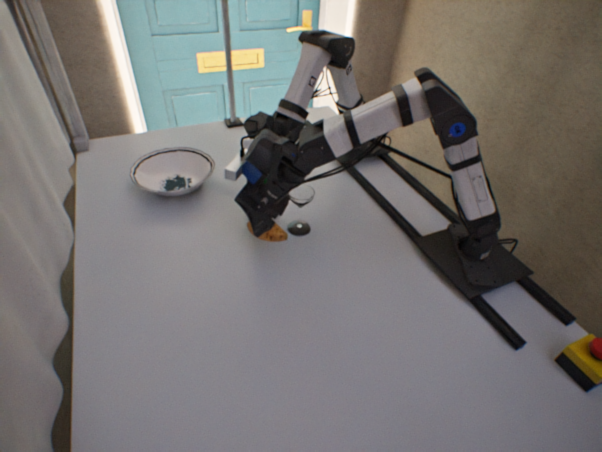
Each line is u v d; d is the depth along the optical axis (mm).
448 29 1382
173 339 711
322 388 653
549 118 1107
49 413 581
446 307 799
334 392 649
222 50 1628
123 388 637
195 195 1056
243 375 664
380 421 616
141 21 1445
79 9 1161
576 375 678
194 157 1125
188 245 904
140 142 1265
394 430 606
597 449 599
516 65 1167
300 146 678
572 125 1051
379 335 739
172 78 1619
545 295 816
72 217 1201
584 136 1028
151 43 1505
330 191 1102
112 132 1429
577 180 1072
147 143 1262
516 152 1233
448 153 679
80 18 1176
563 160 1096
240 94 1783
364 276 855
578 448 599
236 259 877
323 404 632
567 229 1130
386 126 655
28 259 605
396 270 874
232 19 1567
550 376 691
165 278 823
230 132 1349
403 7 1577
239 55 1672
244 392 641
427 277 862
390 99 636
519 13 1122
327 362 691
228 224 969
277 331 735
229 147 1268
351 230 974
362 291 822
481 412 635
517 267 864
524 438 606
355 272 863
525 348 733
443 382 672
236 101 1797
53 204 815
